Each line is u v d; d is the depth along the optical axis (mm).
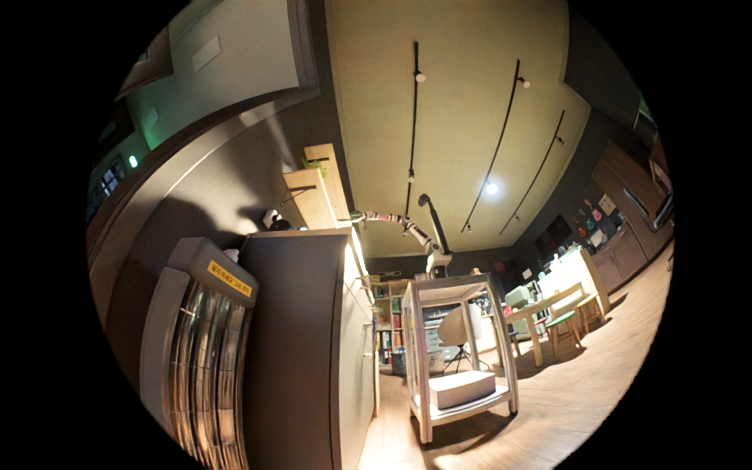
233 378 143
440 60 1254
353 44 1123
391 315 3154
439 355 1771
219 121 290
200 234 279
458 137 2068
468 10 614
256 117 451
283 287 350
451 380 568
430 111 1803
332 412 177
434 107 1756
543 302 935
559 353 603
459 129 1969
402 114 1853
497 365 1183
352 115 1846
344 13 779
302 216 953
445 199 3023
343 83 1505
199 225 277
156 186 131
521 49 814
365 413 375
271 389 191
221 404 92
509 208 3203
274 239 451
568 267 1203
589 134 1179
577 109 1091
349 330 363
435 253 1018
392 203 3085
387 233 3783
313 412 172
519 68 1057
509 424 214
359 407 317
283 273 376
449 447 215
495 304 642
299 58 765
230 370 137
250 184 494
